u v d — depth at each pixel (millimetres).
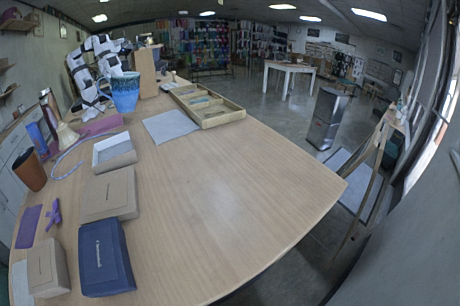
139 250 158
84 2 1985
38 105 1206
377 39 4492
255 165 283
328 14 3882
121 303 102
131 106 404
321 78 6330
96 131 379
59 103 2384
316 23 6815
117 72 350
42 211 161
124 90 357
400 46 3546
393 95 4997
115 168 259
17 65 749
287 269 849
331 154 1808
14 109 847
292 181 252
